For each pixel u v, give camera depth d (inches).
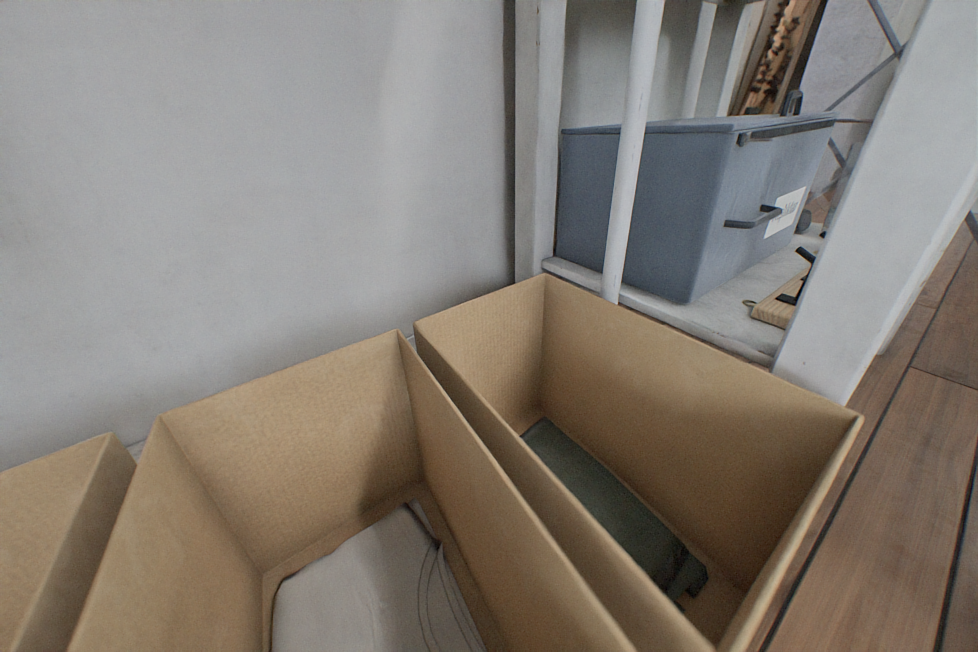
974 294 34.85
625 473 18.83
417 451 18.98
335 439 15.66
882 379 25.11
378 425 16.78
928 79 8.67
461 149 22.78
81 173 13.71
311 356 21.83
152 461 10.21
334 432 15.50
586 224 22.30
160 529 9.61
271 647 13.75
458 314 17.26
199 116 15.08
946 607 13.88
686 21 31.06
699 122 17.59
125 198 14.65
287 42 15.89
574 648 7.59
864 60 67.73
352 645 13.22
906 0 63.64
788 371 13.03
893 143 9.42
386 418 16.91
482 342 19.00
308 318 20.88
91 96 13.18
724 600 14.22
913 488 18.02
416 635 13.48
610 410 18.48
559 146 27.59
